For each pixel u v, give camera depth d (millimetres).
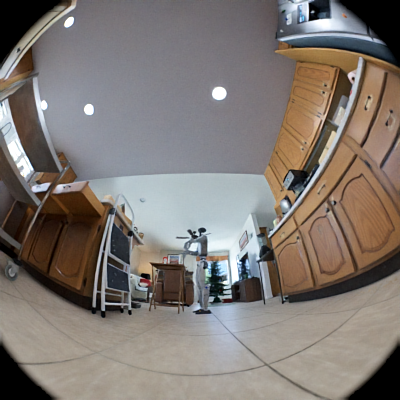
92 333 261
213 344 376
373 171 328
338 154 578
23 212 801
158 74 1139
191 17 554
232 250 6060
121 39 649
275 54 848
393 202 200
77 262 689
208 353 290
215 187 3135
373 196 337
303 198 1019
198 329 639
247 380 113
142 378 113
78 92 1033
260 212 3979
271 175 2125
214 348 332
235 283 3557
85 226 881
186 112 1576
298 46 499
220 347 338
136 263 5881
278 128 1690
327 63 444
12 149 621
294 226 1142
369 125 271
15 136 603
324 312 365
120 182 2913
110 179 2816
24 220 818
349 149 475
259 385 86
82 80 918
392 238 184
